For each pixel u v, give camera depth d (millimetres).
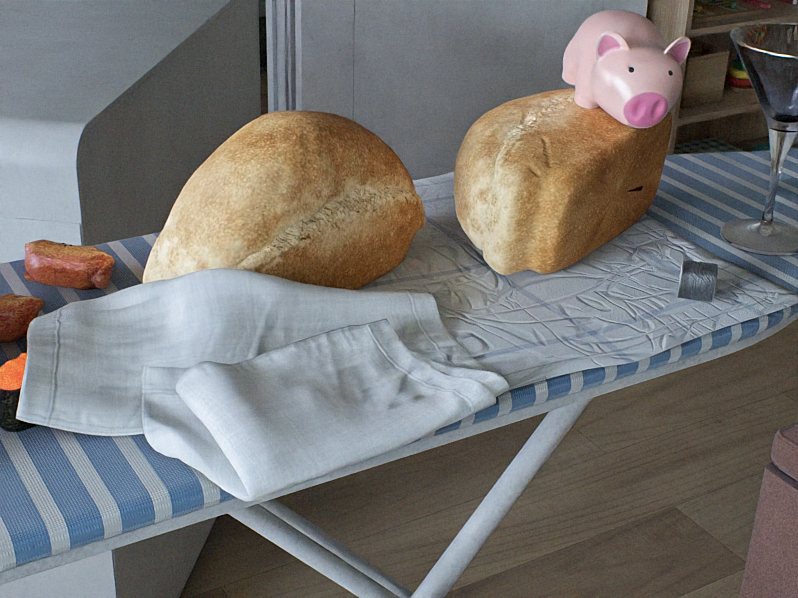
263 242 892
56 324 840
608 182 1032
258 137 920
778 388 2626
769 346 2791
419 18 2878
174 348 844
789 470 1742
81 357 820
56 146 1388
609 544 2139
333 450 780
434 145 3043
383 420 811
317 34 2798
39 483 755
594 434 2448
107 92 1509
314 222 922
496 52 2997
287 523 1031
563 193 973
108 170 1487
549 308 980
